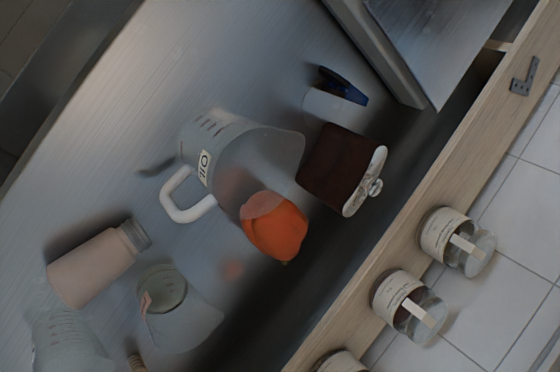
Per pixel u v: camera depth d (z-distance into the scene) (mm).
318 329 581
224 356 641
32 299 448
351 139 530
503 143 652
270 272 625
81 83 400
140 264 506
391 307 562
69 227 443
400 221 582
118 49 405
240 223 563
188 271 547
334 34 531
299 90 535
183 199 505
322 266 680
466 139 590
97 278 425
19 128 997
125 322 525
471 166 623
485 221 656
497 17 567
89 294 425
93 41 1017
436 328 566
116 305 509
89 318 495
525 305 561
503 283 595
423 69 524
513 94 618
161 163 474
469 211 681
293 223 517
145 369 536
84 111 409
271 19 478
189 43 440
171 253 524
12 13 1024
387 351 657
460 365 579
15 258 423
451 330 611
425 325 544
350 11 472
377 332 655
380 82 601
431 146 717
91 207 449
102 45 417
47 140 400
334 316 577
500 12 567
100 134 426
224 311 606
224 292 593
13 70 1076
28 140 1019
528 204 623
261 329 661
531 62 613
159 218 498
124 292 508
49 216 427
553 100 670
